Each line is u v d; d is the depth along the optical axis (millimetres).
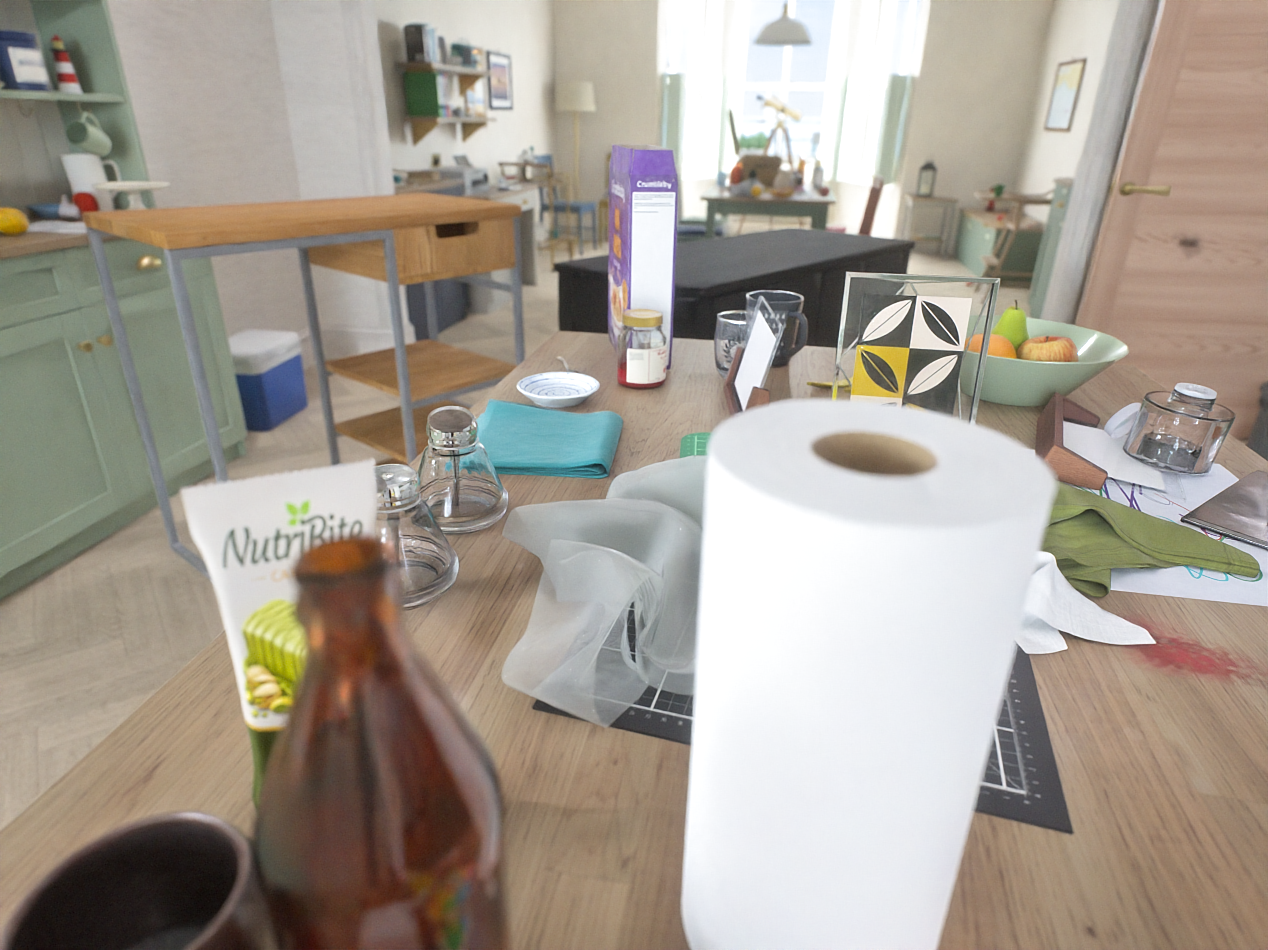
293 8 3684
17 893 373
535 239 6210
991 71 7462
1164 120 3035
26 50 2327
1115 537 670
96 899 311
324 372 2649
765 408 309
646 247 1064
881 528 222
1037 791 434
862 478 249
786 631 249
